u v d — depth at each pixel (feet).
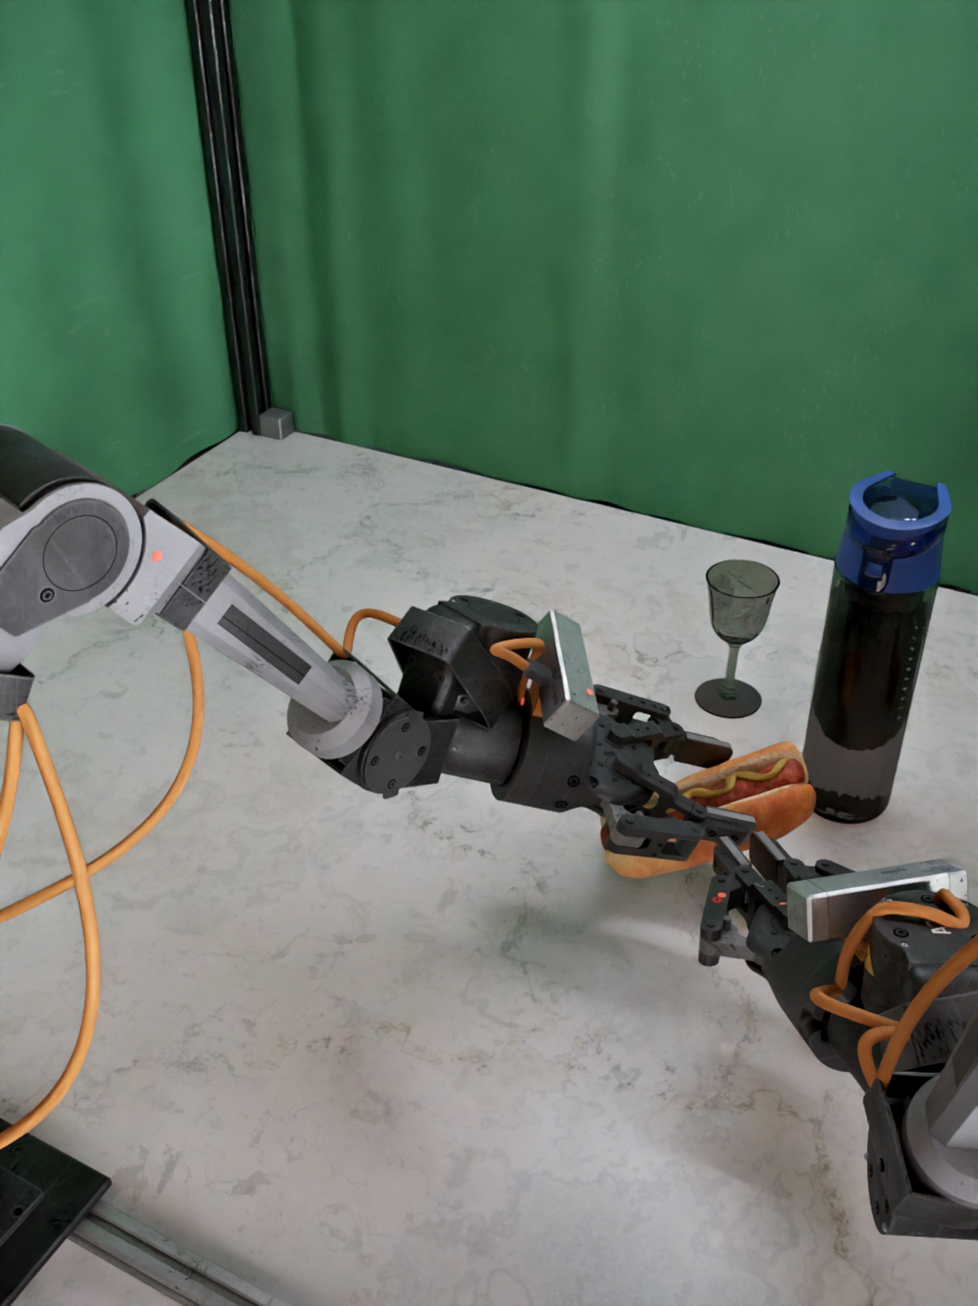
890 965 1.975
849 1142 2.462
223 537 4.350
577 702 2.502
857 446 3.979
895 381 3.830
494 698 2.586
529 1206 2.359
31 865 3.084
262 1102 2.543
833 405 3.945
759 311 3.905
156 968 2.823
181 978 2.800
